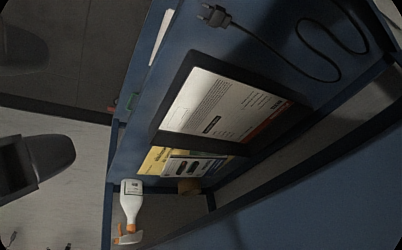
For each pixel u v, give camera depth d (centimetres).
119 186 75.8
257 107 49.3
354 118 49.8
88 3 61.0
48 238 62.2
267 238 8.0
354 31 35.3
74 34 68.4
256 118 53.2
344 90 49.5
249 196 11.6
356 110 49.6
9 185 7.6
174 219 90.8
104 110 103.2
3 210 58.2
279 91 41.5
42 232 62.2
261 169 75.5
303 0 29.4
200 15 29.5
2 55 7.3
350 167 5.8
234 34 33.0
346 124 51.4
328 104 52.9
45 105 89.2
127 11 65.9
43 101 89.7
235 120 52.3
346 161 5.9
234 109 48.5
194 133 54.2
